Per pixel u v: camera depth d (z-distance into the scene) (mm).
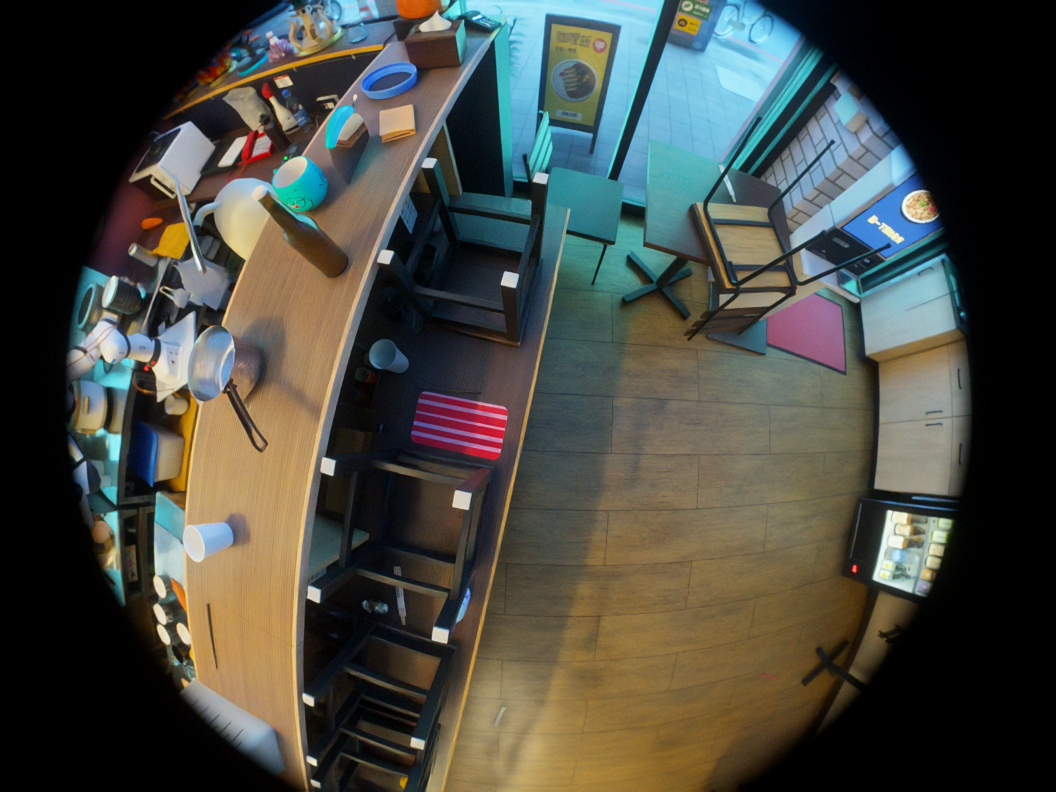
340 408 950
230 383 471
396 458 841
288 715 441
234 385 485
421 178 986
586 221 1326
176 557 781
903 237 639
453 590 601
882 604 1271
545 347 1715
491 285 968
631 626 1488
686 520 1573
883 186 541
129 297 848
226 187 565
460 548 615
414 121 643
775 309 1518
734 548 1542
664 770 1282
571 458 1629
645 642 1470
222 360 554
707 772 1249
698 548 1548
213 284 1277
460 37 620
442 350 974
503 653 1472
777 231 945
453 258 971
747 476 1602
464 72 687
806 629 1428
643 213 1799
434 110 659
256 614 483
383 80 686
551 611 1510
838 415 1645
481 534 862
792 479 1592
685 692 1402
